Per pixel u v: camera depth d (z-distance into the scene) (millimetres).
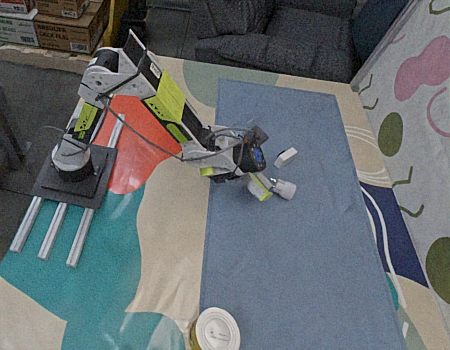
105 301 648
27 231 732
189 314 632
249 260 702
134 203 797
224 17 1495
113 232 746
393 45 921
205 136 601
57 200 775
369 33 2230
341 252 713
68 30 2054
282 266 693
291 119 987
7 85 2188
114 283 671
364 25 2317
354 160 883
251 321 623
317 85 1094
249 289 662
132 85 499
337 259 702
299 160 883
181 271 687
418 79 798
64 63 2217
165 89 527
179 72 1139
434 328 617
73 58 2190
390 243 727
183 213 779
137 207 790
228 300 648
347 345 597
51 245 711
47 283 670
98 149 860
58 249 719
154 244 727
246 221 763
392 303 645
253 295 654
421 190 728
